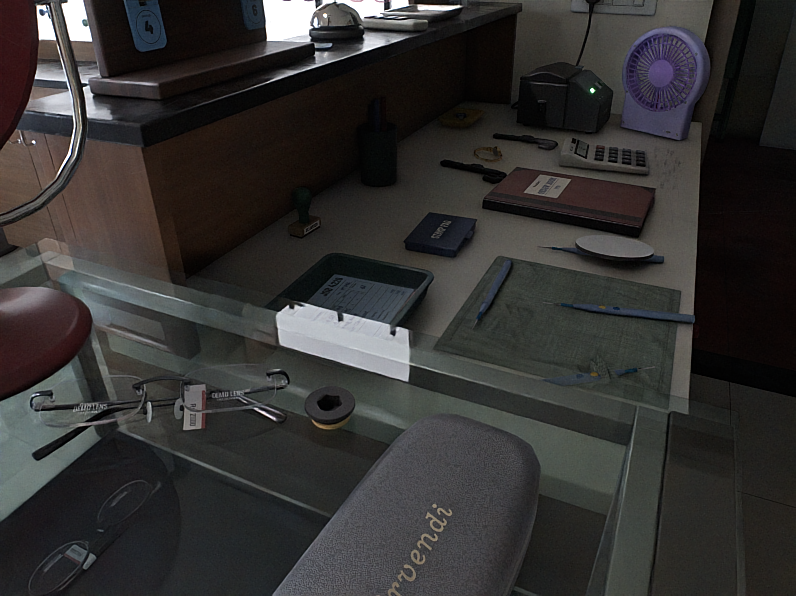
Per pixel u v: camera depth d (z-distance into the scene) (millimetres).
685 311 659
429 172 1069
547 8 1463
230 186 780
